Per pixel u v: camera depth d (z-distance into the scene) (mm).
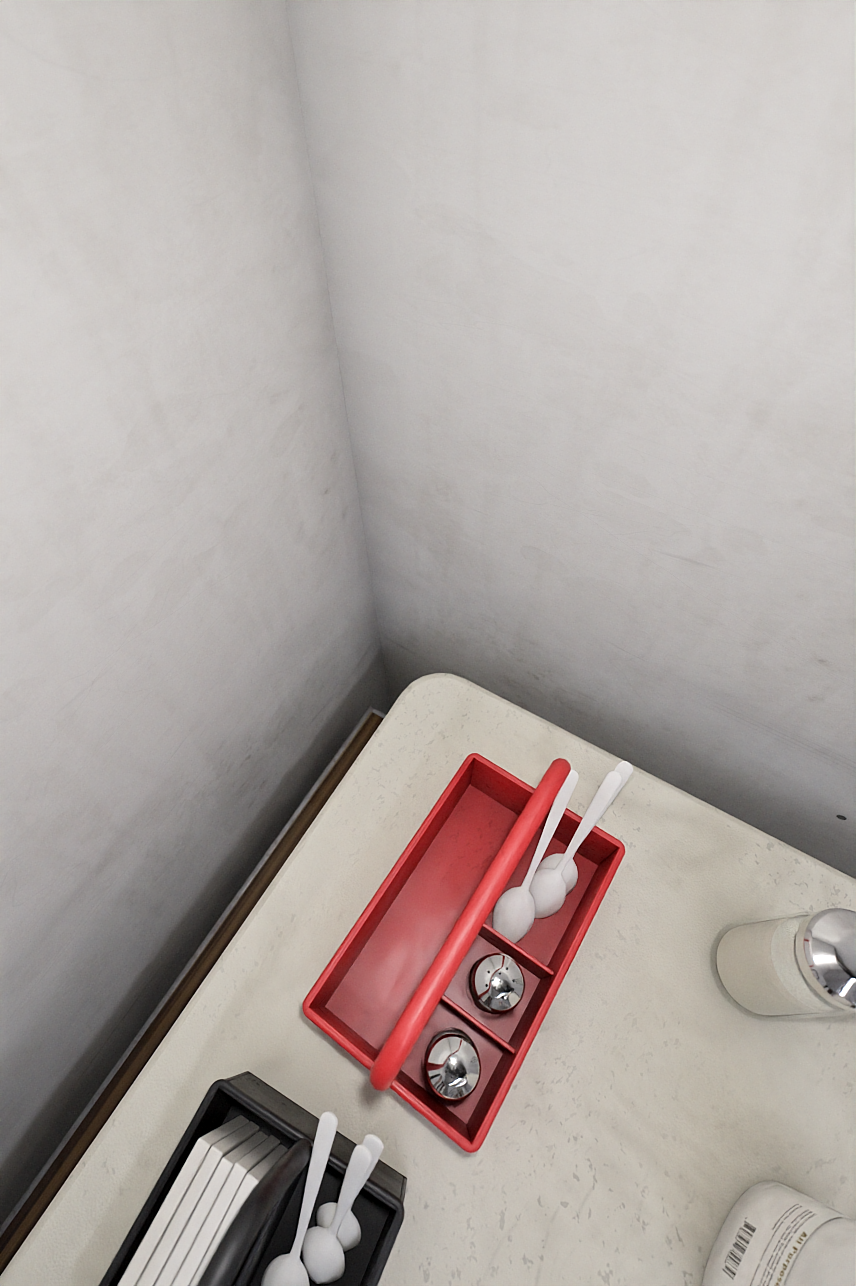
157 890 627
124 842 535
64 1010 571
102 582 385
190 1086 422
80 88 255
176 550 430
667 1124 407
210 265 350
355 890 488
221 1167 332
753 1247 339
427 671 873
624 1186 390
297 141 364
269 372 432
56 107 250
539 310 374
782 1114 408
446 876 490
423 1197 389
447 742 553
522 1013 439
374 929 466
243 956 464
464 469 516
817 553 399
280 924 476
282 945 468
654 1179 392
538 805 334
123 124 276
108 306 308
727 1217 377
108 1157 402
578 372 392
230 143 326
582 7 259
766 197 275
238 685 587
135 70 270
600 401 399
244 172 342
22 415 295
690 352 345
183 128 300
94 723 435
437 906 478
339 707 854
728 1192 388
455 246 371
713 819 513
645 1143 402
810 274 288
